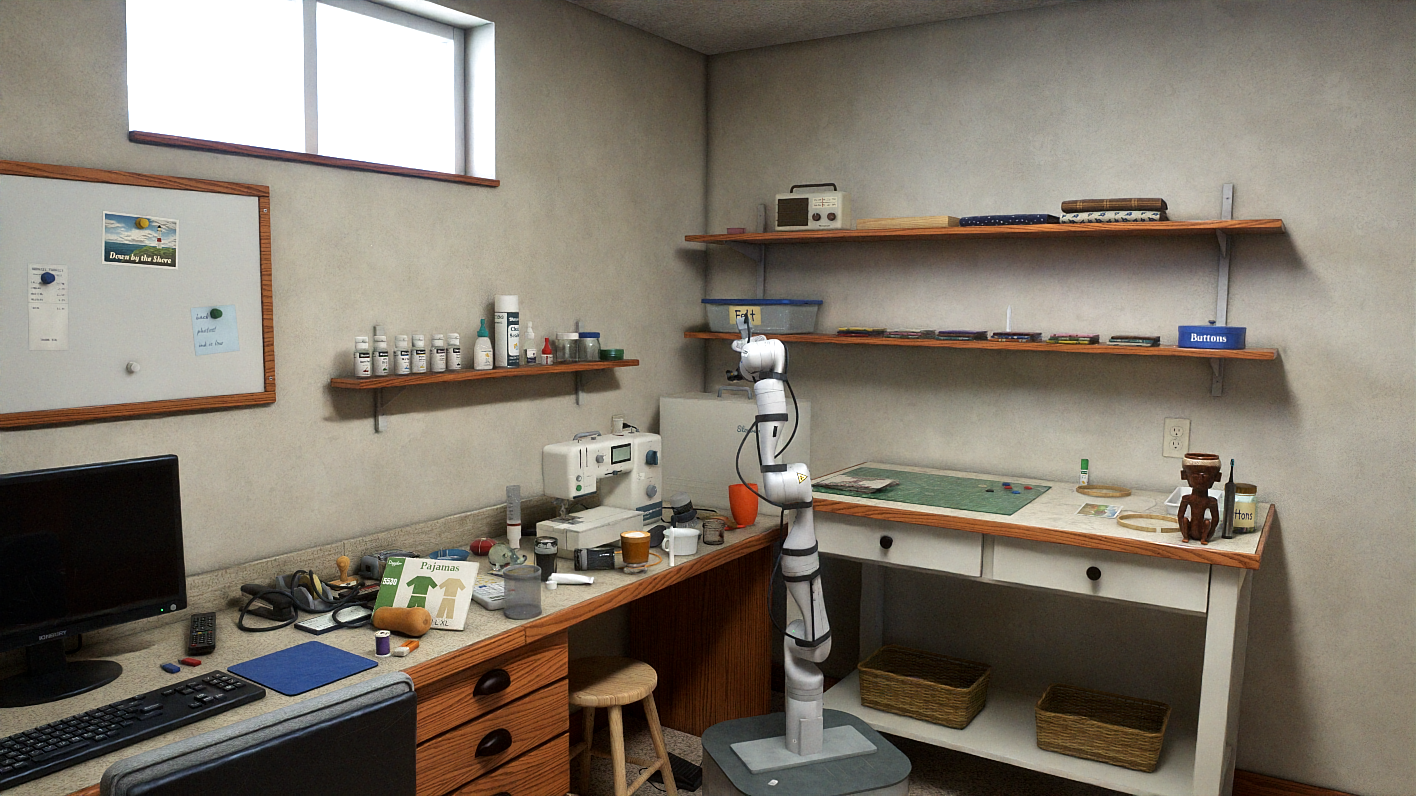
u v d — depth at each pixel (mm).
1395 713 2508
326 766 1275
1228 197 2620
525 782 2084
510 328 2639
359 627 1986
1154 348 2526
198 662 1754
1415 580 2461
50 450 1775
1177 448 2757
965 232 2779
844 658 3421
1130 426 2830
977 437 3089
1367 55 2419
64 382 1776
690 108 3447
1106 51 2772
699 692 3174
